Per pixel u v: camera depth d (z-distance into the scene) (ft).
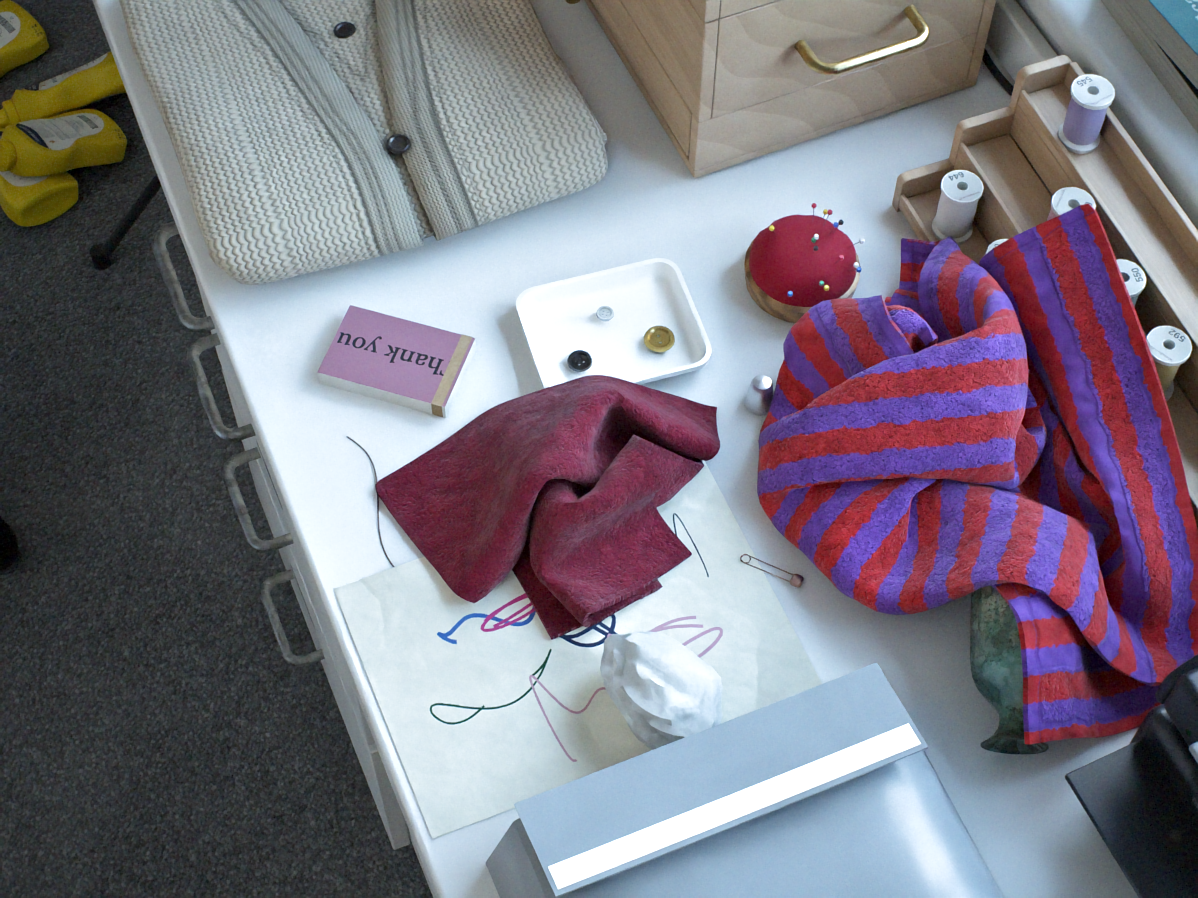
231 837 6.512
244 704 6.778
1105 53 3.962
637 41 4.241
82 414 7.439
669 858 3.196
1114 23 4.008
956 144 4.064
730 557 3.718
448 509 3.750
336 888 6.415
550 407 3.743
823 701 3.331
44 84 8.051
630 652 3.464
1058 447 3.683
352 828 6.529
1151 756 3.372
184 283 7.778
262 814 6.557
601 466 3.687
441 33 4.268
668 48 4.061
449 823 3.429
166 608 6.984
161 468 7.305
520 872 3.273
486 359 3.972
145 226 7.938
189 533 7.152
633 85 4.379
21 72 8.416
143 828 6.529
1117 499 3.539
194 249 4.132
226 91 4.206
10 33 8.313
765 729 3.302
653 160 4.258
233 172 4.030
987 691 3.455
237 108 4.164
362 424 3.888
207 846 6.494
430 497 3.775
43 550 7.115
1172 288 3.714
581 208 4.186
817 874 3.179
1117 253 3.804
